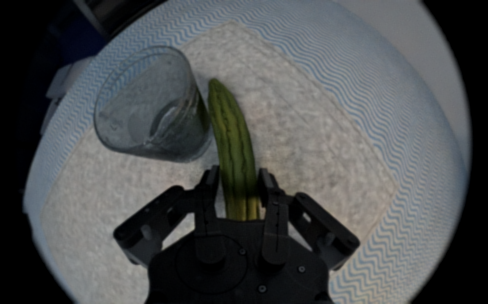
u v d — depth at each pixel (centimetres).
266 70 19.4
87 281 11.2
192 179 16.1
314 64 20.3
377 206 15.0
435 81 18.0
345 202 15.4
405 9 13.3
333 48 21.5
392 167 16.6
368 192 15.5
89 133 17.5
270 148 16.9
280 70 19.4
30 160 68.0
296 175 16.2
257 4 24.5
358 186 15.8
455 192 14.0
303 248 6.0
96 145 17.0
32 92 58.5
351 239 5.9
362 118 18.3
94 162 16.4
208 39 21.0
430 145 17.3
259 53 20.1
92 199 15.2
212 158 16.7
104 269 12.5
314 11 24.6
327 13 24.8
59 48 175.7
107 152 16.8
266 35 21.7
